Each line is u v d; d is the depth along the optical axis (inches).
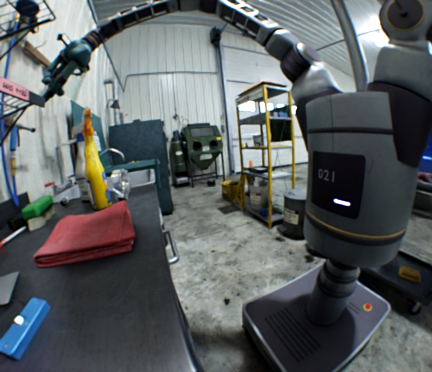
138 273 6.57
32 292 3.92
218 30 139.50
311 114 14.56
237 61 173.41
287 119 66.59
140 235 10.02
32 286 4.26
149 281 6.11
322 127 13.20
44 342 2.11
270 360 16.85
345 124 10.87
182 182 168.29
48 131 26.58
